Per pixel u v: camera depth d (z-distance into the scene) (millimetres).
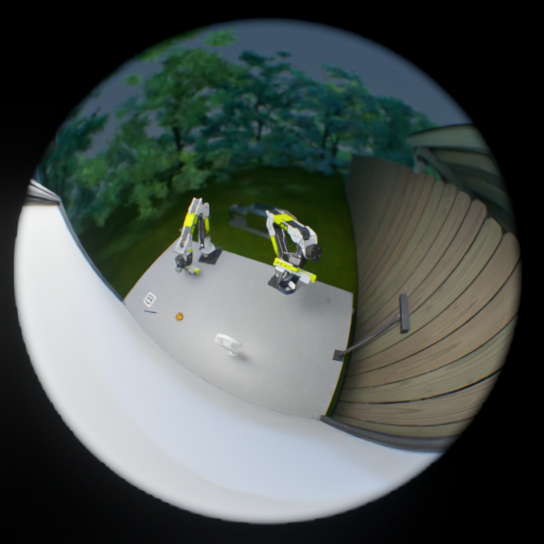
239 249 2369
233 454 73
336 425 284
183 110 3037
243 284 952
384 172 1344
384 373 633
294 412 464
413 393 279
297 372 614
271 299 891
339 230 2927
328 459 72
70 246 184
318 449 115
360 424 466
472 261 169
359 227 2529
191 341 683
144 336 515
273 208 2467
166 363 392
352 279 2066
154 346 504
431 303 462
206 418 159
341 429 239
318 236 2707
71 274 127
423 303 549
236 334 740
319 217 3216
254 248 2396
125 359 156
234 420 209
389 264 1160
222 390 525
